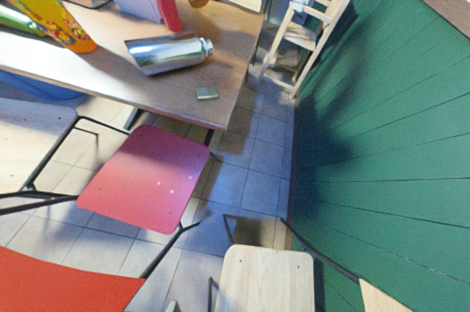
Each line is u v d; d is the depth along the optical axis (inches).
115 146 34.13
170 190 17.89
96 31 12.28
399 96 16.64
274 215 35.81
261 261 16.79
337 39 35.67
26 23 9.53
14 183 14.55
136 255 26.54
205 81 12.59
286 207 37.39
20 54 9.68
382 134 17.54
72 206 27.37
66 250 24.55
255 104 50.90
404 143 14.82
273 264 16.93
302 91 51.22
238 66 14.56
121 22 13.54
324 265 20.46
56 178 28.66
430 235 11.08
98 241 26.09
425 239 11.29
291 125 50.54
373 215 15.90
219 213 33.16
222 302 14.39
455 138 11.18
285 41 77.39
